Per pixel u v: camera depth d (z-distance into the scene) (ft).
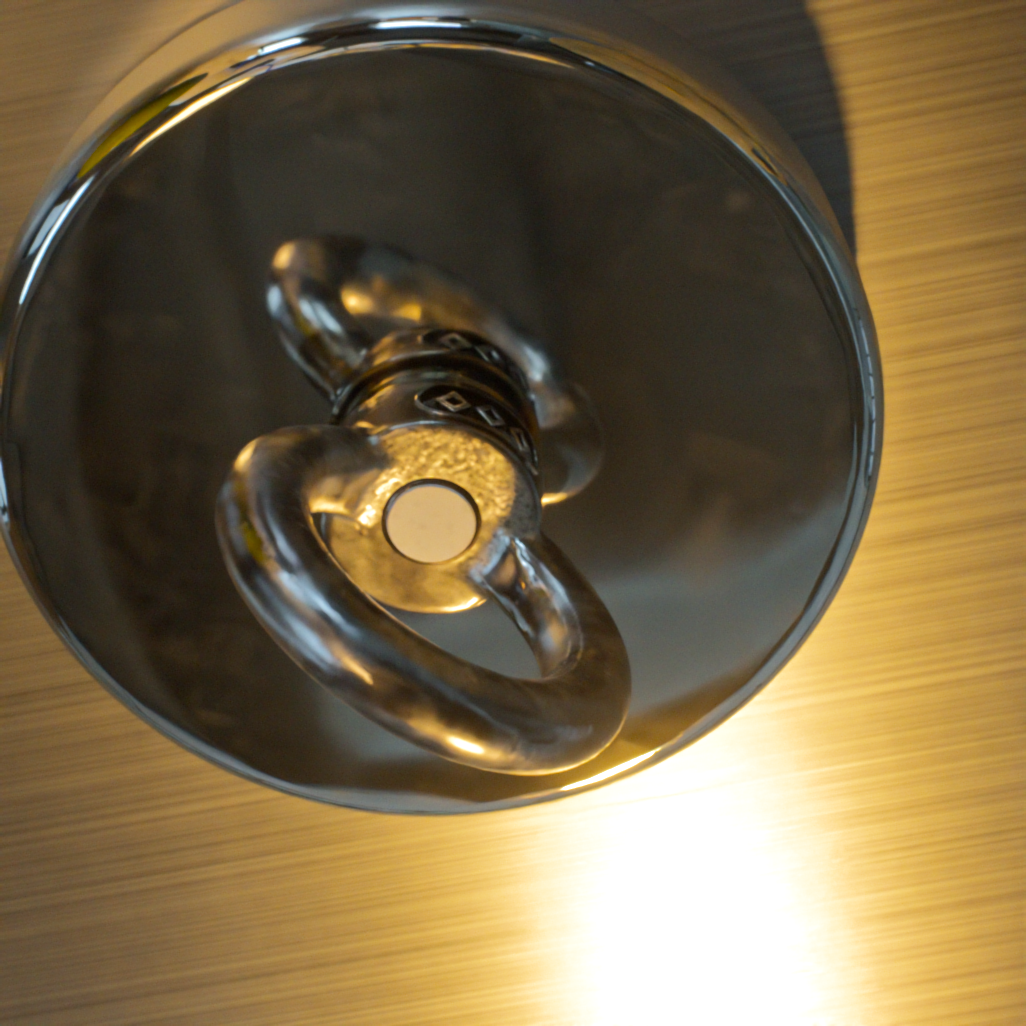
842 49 0.679
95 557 0.695
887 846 0.833
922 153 0.696
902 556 0.769
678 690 0.724
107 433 0.673
